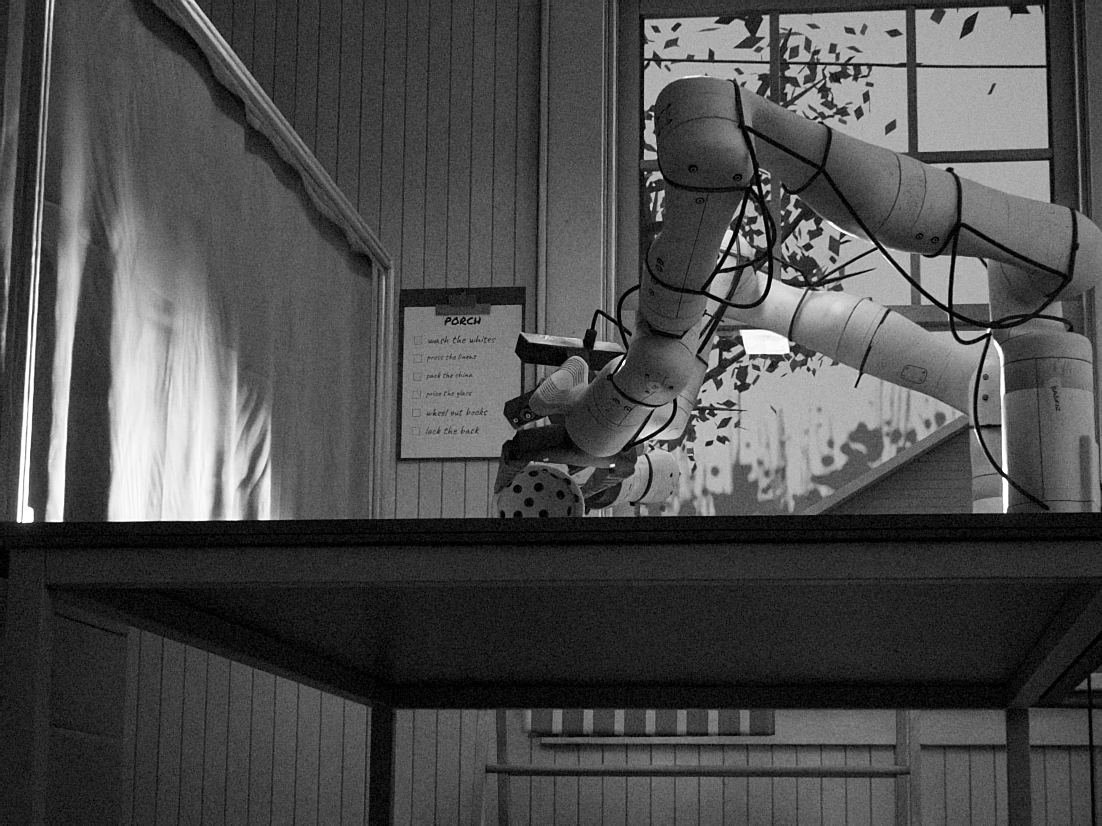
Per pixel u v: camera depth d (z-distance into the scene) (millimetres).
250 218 2958
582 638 2761
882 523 1925
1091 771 2980
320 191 3231
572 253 4236
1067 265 2344
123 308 2410
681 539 1945
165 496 2558
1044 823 3960
